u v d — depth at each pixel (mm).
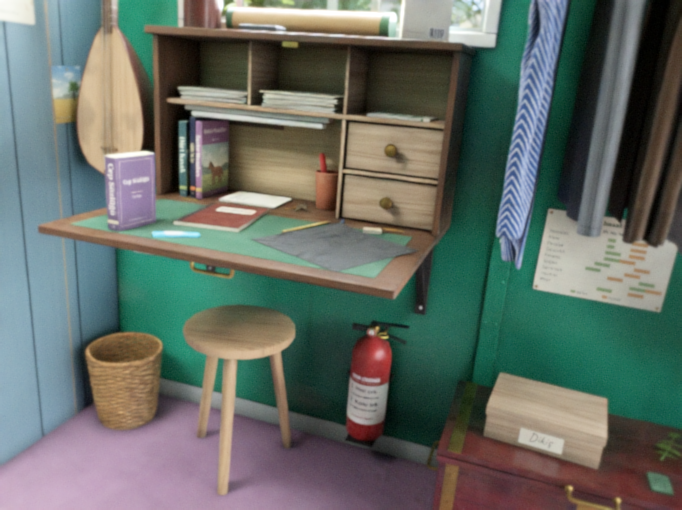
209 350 1445
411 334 1639
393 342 1664
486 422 1302
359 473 1667
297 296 1728
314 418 1815
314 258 1100
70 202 1672
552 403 1314
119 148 1571
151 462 1648
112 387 1715
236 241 1176
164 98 1497
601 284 1435
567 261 1447
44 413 1710
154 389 1802
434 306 1596
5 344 1536
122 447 1702
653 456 1284
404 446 1736
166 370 1968
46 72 1519
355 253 1151
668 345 1424
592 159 911
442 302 1586
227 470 1536
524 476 1210
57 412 1761
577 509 1197
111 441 1725
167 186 1571
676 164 864
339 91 1513
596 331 1472
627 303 1427
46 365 1687
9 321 1536
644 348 1444
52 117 1562
